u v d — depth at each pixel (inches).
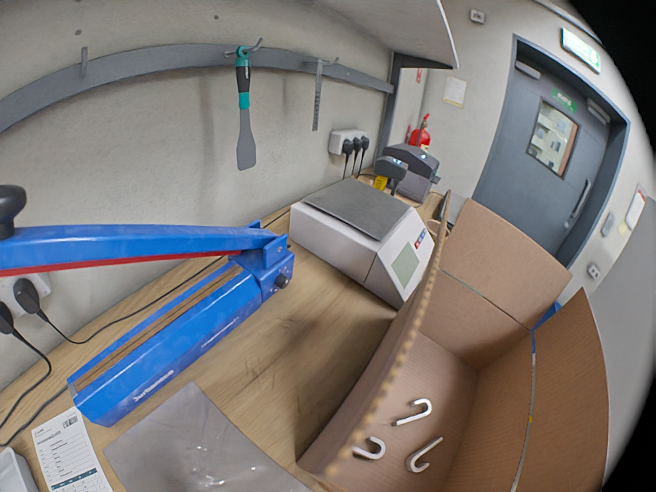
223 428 9.77
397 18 10.07
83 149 8.43
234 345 13.42
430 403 9.93
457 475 5.69
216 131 14.38
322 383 11.75
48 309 10.37
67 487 4.75
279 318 14.94
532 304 6.77
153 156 12.09
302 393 11.35
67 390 9.46
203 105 12.41
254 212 22.35
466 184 48.36
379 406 2.45
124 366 8.95
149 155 11.84
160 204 14.39
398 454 8.10
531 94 21.34
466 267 9.43
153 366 9.81
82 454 6.82
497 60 20.50
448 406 9.54
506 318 8.18
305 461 7.04
